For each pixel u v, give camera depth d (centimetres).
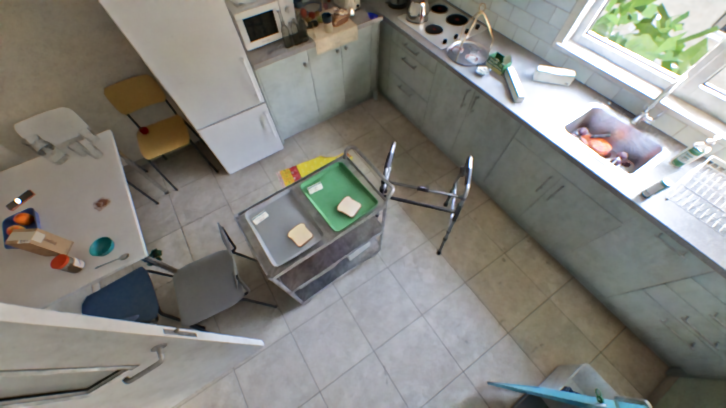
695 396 156.7
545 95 183.5
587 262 191.0
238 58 191.1
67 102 208.9
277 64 219.7
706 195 144.2
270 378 186.4
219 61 185.7
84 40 189.3
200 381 170.9
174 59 170.7
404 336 197.3
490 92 186.0
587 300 206.7
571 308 204.1
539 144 177.0
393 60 261.7
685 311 152.8
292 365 189.9
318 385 183.9
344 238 180.8
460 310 205.0
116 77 214.1
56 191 175.6
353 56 254.5
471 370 186.3
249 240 143.5
